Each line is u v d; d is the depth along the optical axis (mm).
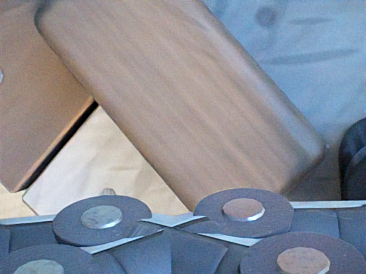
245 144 224
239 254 102
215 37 226
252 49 259
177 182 230
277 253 102
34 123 277
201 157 227
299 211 114
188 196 229
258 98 223
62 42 236
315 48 254
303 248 102
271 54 257
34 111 277
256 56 259
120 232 111
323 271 96
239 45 230
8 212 469
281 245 104
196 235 108
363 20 250
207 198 119
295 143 221
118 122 235
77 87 273
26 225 116
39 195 278
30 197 279
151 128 230
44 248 107
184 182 229
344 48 252
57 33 236
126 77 231
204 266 102
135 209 118
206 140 227
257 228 110
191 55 227
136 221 113
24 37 277
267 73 258
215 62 225
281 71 257
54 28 236
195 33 226
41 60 276
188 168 228
